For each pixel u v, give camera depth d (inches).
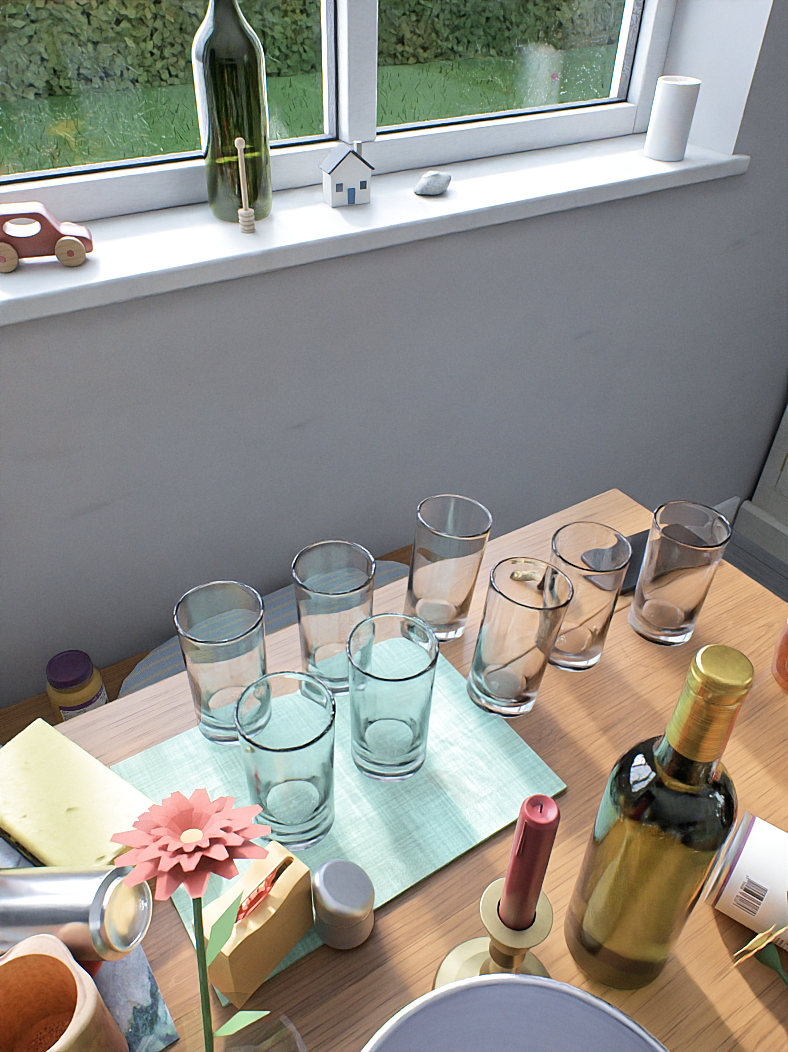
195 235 41.02
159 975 22.88
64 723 29.53
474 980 16.16
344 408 48.92
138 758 28.24
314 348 45.38
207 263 38.47
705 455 76.49
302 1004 22.39
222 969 21.02
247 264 39.59
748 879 22.89
